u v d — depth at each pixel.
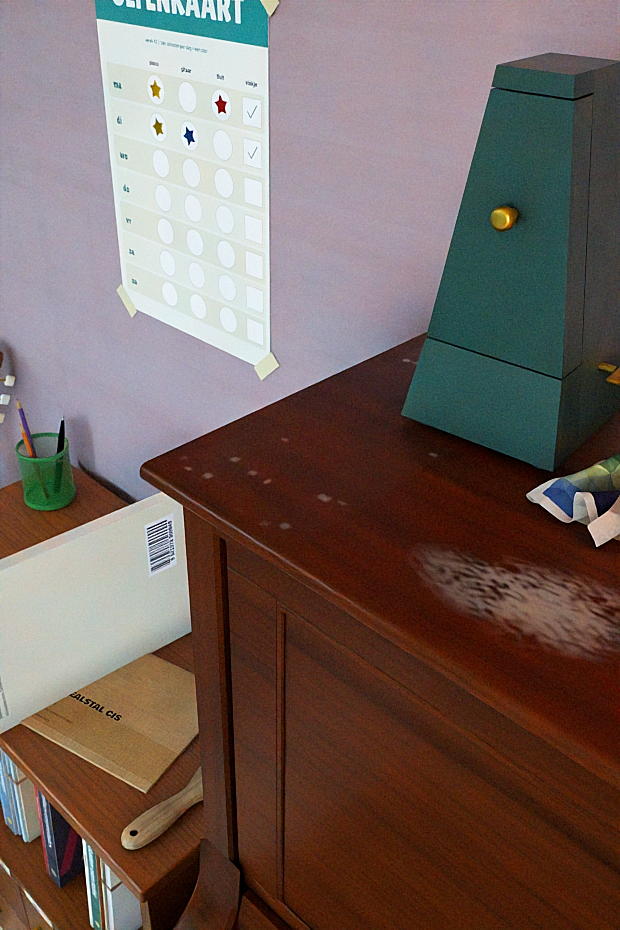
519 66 0.467
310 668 0.554
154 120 1.060
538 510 0.516
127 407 1.367
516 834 0.472
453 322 0.550
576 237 0.493
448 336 0.557
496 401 0.550
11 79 1.247
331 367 1.009
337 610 0.484
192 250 1.103
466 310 0.541
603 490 0.520
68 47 1.126
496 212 0.487
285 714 0.598
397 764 0.526
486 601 0.448
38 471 1.394
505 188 0.495
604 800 0.415
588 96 0.466
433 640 0.424
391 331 0.923
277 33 0.879
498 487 0.536
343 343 0.980
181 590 1.146
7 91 1.266
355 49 0.822
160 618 1.142
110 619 1.083
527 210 0.492
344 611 0.480
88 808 0.961
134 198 1.147
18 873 1.321
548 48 0.694
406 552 0.480
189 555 0.594
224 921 0.759
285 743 0.613
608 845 0.426
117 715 1.065
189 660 1.150
